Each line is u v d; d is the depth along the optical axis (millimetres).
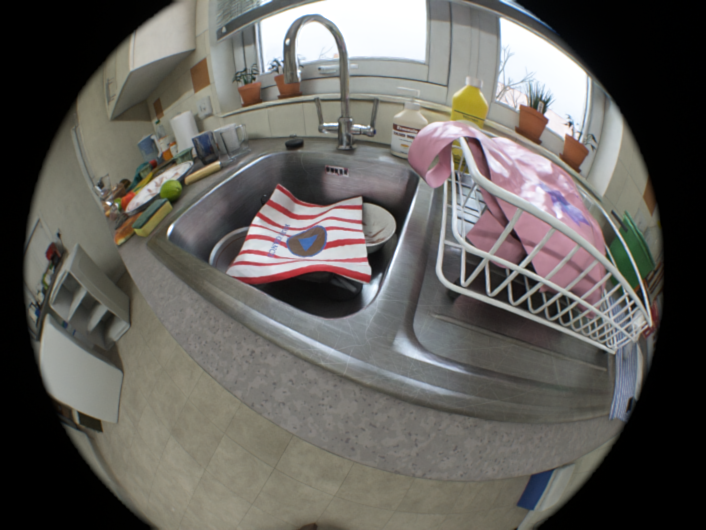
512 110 288
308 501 497
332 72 423
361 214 431
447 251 221
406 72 355
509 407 104
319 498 514
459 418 111
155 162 684
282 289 393
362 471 619
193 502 307
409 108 301
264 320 167
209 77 391
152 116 590
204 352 148
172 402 746
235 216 426
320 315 357
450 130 169
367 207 460
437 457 94
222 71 402
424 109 353
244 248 361
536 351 136
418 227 241
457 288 160
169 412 698
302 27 120
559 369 114
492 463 77
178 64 300
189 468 490
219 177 387
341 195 486
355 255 363
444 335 161
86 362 385
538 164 179
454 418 112
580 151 168
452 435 103
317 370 144
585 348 115
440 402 119
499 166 149
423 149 201
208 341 155
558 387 100
